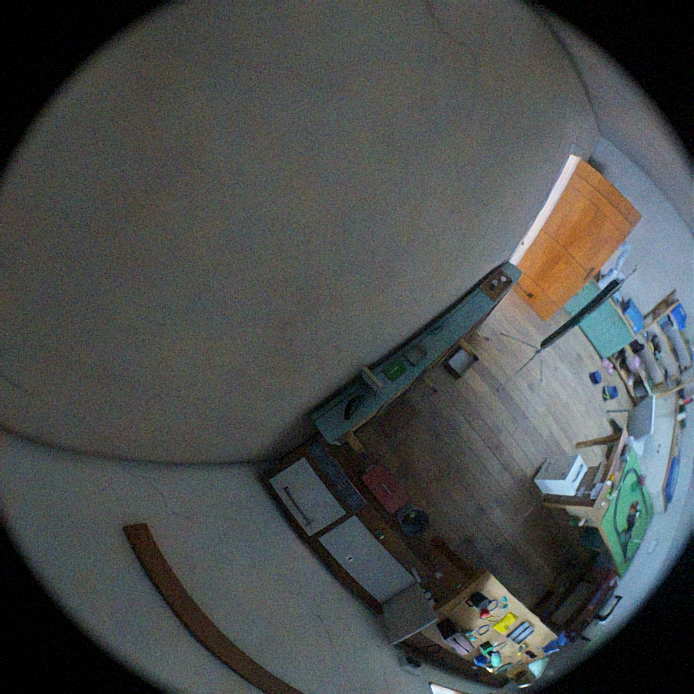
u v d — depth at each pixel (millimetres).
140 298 209
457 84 189
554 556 1126
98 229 115
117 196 111
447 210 501
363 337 812
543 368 2078
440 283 909
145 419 354
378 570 873
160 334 268
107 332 193
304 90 142
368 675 231
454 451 1787
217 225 222
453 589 1072
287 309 435
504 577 1157
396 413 1919
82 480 201
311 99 155
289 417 984
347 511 1047
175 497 476
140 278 192
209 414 522
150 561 218
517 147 413
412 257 587
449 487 1653
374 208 362
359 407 1088
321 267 405
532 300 2349
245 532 655
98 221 110
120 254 154
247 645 193
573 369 2051
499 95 223
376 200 349
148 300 220
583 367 2053
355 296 562
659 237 728
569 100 246
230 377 472
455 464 1737
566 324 1372
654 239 821
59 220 69
